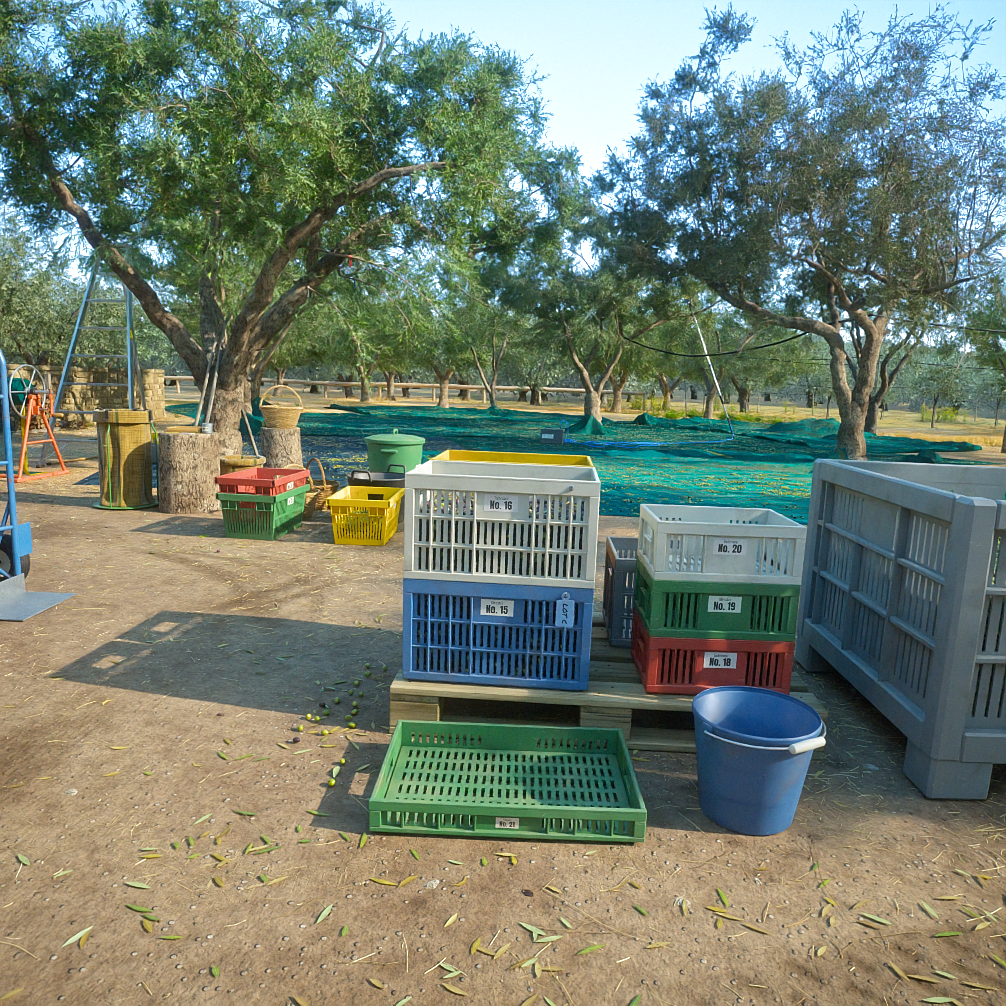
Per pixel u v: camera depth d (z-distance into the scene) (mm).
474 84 7036
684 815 1733
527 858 1555
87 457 8186
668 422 21467
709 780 1690
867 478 2228
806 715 1753
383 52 6805
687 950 1303
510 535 2011
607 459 10325
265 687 2363
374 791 1632
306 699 2289
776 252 9188
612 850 1591
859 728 2218
